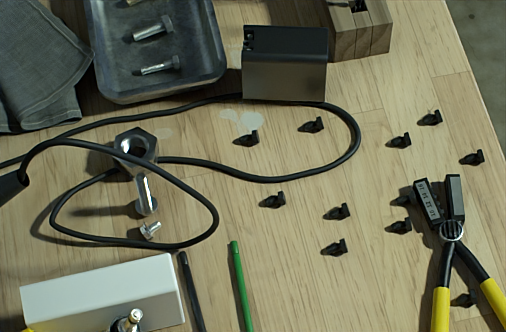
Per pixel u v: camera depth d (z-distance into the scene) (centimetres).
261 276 77.7
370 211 80.1
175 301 72.3
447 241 78.1
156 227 78.0
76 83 83.7
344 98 84.2
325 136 82.7
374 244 79.0
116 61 84.9
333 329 76.1
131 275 71.0
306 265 78.1
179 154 81.7
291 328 76.1
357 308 76.8
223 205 80.0
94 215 79.4
